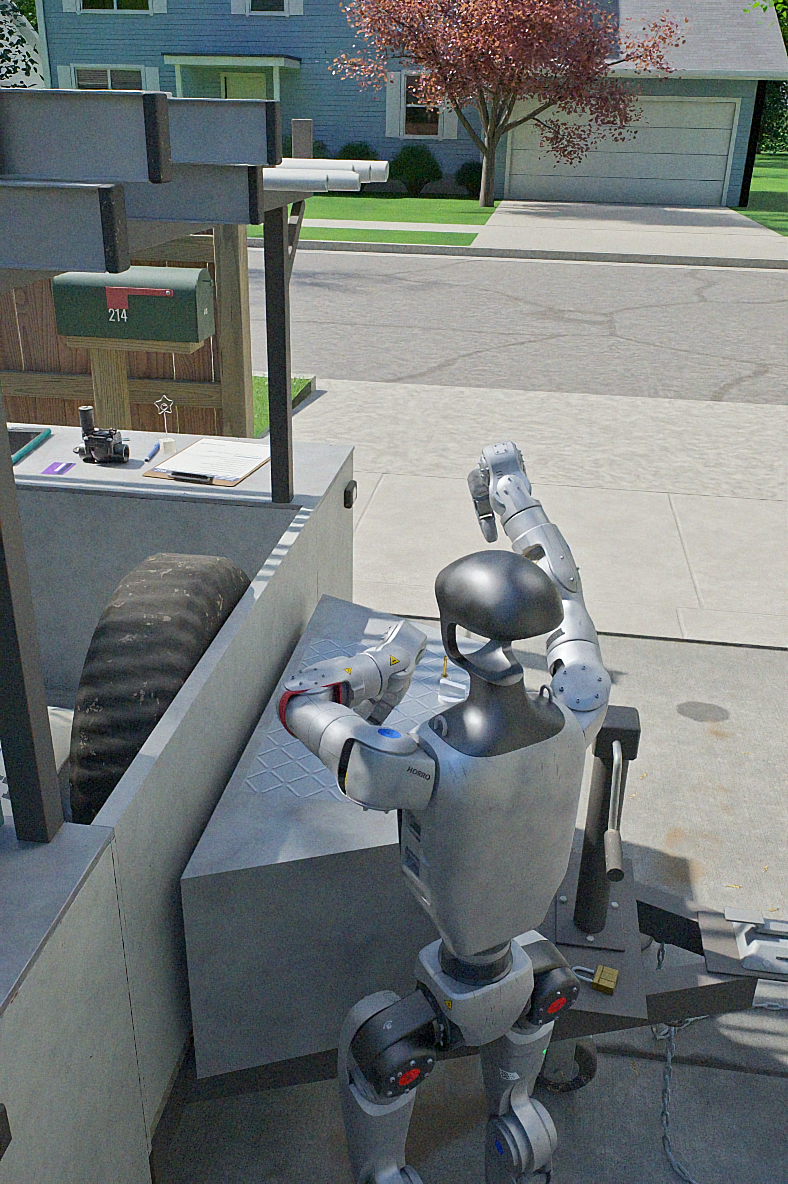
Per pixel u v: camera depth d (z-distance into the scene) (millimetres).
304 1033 1534
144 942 1319
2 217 796
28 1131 1023
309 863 1384
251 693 1756
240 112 1094
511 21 19023
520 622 1022
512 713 1101
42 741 1114
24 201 788
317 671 1256
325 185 1678
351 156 24905
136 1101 1339
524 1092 1518
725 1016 2181
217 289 3462
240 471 2355
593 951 1778
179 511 2223
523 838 1147
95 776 1493
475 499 1523
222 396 3620
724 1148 1900
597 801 1695
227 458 2441
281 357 2046
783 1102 1992
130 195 1175
